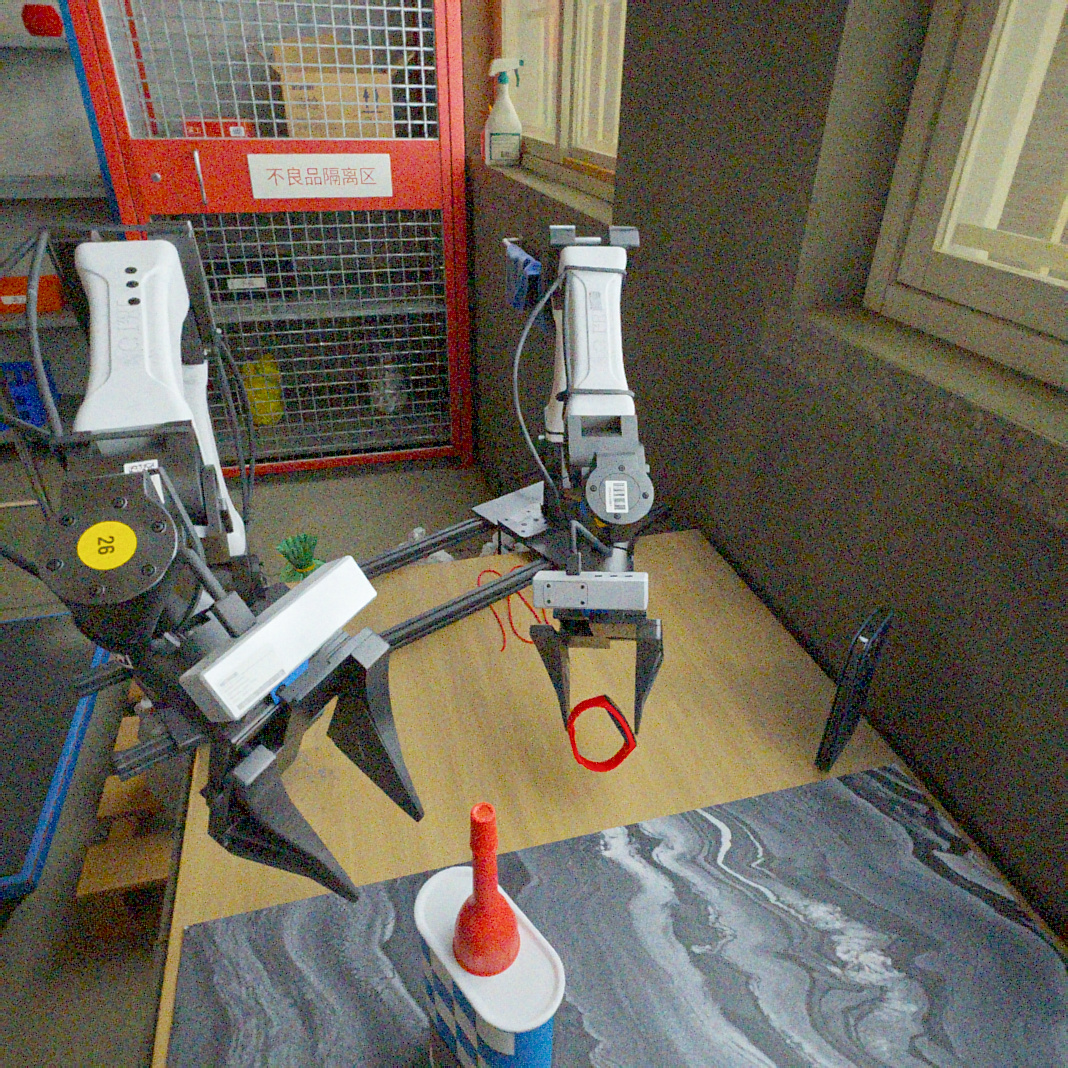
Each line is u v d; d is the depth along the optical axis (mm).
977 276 748
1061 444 565
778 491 951
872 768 746
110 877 1305
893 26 750
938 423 676
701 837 670
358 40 2819
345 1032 528
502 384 2419
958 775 713
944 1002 554
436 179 2435
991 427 622
